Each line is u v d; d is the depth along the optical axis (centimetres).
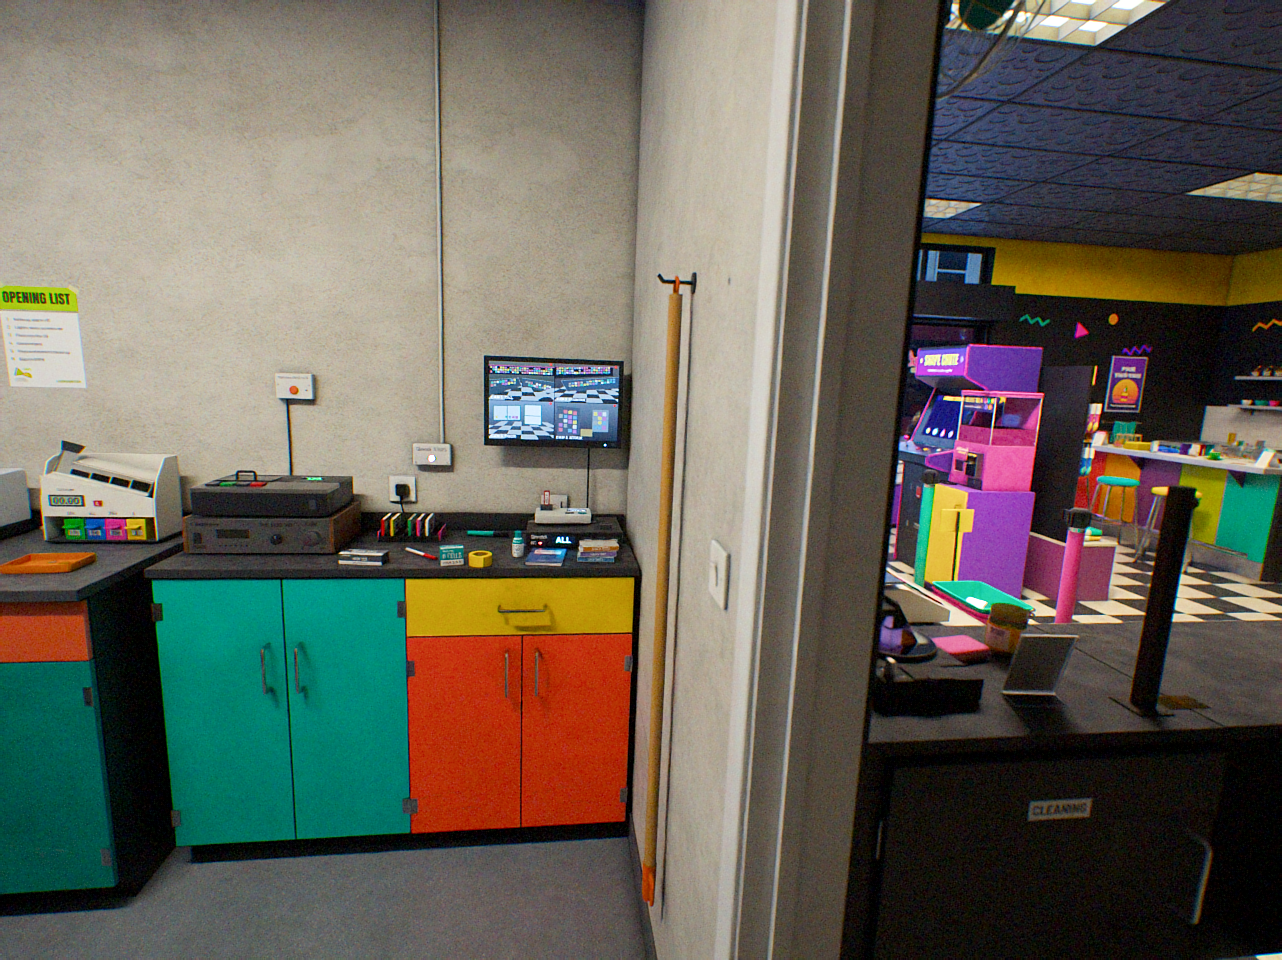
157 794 180.8
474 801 188.7
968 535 418.6
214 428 203.0
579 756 190.7
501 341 210.0
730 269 95.2
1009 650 118.1
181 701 172.5
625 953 160.8
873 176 71.4
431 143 197.3
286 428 205.8
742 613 81.8
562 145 202.4
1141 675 100.9
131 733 169.2
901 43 69.3
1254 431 701.8
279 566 171.2
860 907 93.8
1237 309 722.0
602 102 201.8
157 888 175.0
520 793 190.4
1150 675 99.7
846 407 75.5
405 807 186.0
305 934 162.7
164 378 198.6
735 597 89.9
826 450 74.9
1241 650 126.4
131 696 168.9
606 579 182.5
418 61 193.1
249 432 204.6
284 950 158.0
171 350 197.6
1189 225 608.4
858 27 67.3
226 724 175.2
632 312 214.0
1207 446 577.1
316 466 209.0
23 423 195.6
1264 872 154.0
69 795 158.3
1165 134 399.5
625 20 198.7
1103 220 602.5
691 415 120.7
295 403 204.9
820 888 86.7
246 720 175.7
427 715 182.3
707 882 103.2
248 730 176.2
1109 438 744.9
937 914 93.5
